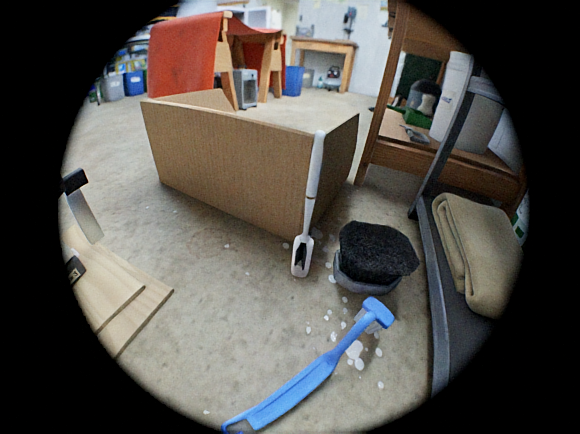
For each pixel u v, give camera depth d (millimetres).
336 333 381
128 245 496
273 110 1888
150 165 850
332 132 445
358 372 326
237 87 1669
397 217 703
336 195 782
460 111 499
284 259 516
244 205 577
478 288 304
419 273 512
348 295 450
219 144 510
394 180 934
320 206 600
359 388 305
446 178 726
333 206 722
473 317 312
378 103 663
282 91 2640
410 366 333
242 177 526
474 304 301
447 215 482
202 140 535
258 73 2321
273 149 436
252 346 349
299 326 387
